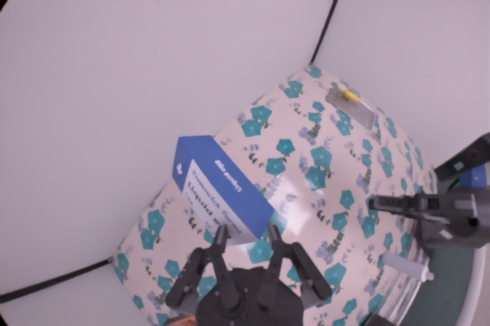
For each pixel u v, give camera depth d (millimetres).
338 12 245
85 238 131
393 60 238
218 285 57
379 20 169
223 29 145
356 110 425
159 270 244
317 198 311
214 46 164
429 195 51
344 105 433
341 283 215
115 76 84
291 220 295
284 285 59
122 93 106
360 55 334
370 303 167
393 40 185
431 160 305
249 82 328
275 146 370
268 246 274
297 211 302
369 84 402
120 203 205
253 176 340
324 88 473
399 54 204
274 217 300
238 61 234
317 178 330
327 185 322
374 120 400
